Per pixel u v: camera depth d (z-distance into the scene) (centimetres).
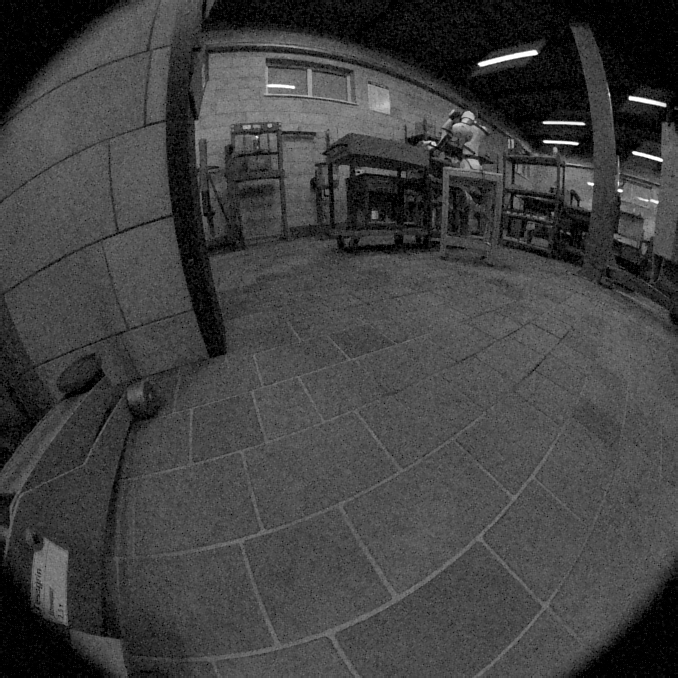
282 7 87.6
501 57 128.9
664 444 13.4
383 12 103.3
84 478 13.0
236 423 32.9
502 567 13.0
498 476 22.6
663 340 43.1
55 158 12.4
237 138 209.7
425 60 210.3
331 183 152.0
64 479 10.0
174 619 8.3
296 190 280.4
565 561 10.4
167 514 18.8
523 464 23.1
